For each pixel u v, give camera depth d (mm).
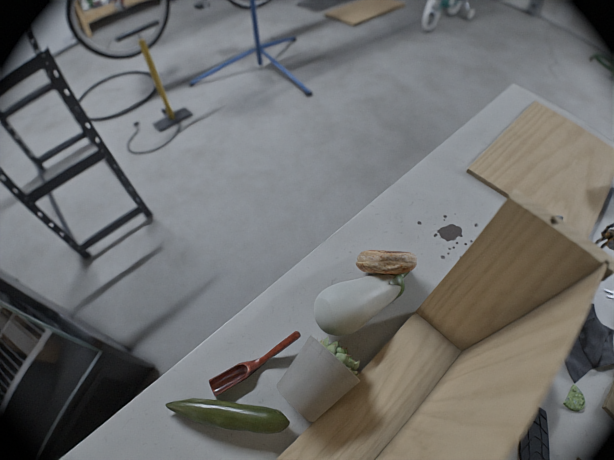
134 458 382
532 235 244
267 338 475
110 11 2892
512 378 215
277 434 404
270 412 387
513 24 3026
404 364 435
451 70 2386
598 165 668
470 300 358
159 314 1317
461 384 319
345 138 1918
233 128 1979
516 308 307
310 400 366
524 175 643
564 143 707
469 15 2932
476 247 301
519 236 255
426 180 649
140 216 1603
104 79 2358
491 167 655
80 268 1437
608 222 591
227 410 389
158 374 1182
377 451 376
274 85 2246
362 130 1959
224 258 1465
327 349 380
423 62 2445
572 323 191
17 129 2090
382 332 479
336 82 2262
